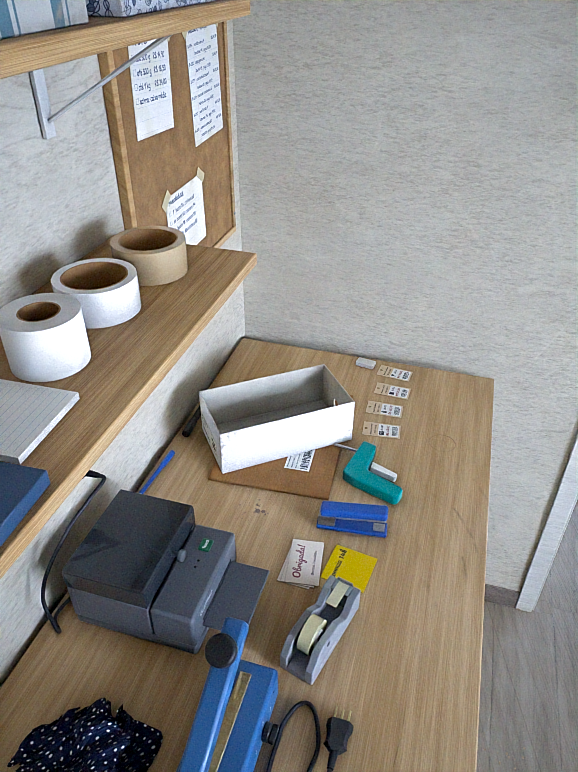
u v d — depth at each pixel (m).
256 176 1.433
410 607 0.976
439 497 1.171
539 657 1.849
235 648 0.675
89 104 0.855
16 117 0.726
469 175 1.299
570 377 1.490
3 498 0.484
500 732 1.672
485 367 1.541
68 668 0.890
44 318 0.666
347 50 1.233
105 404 0.610
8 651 0.892
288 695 0.860
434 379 1.489
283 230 1.490
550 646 1.878
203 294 0.802
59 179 0.821
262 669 0.828
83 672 0.885
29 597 0.920
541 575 1.867
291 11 1.222
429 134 1.276
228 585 0.954
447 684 0.875
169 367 0.686
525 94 1.187
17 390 0.614
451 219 1.361
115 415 0.596
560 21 1.109
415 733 0.820
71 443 0.562
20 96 0.726
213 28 1.153
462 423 1.353
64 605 0.963
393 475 1.191
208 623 0.900
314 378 1.360
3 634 0.874
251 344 1.613
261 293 1.606
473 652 0.914
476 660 0.904
